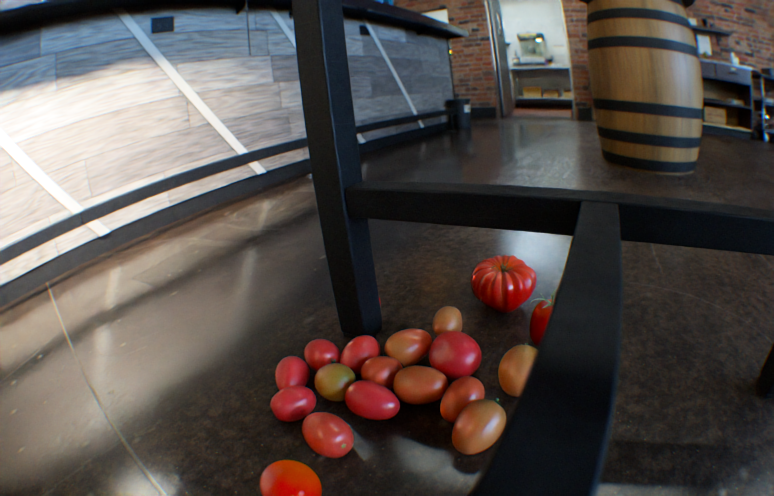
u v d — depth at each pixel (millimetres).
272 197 1637
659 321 478
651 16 1092
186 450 350
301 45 439
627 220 318
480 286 585
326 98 448
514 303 567
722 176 1254
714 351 368
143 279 886
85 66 958
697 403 300
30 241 751
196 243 1139
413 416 411
